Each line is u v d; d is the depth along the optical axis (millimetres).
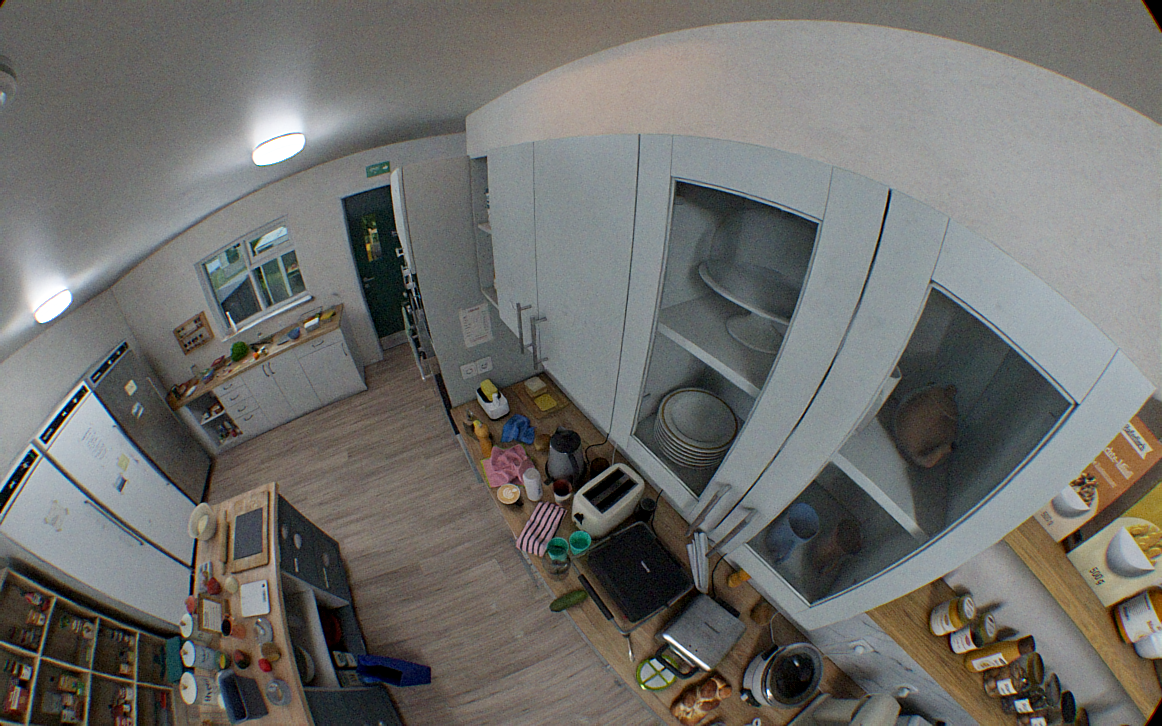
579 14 364
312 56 243
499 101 1205
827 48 184
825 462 273
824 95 258
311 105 507
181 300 1240
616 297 531
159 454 803
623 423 652
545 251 687
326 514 1740
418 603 1375
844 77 201
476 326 1430
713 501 410
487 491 2146
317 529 1292
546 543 1030
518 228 766
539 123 1022
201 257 1283
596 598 781
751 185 253
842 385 237
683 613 716
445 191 1005
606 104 712
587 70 685
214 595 391
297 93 372
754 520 394
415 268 1138
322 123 750
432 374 1498
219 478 1592
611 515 963
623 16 361
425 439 2499
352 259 2583
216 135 268
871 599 188
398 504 1960
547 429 1505
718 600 742
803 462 300
